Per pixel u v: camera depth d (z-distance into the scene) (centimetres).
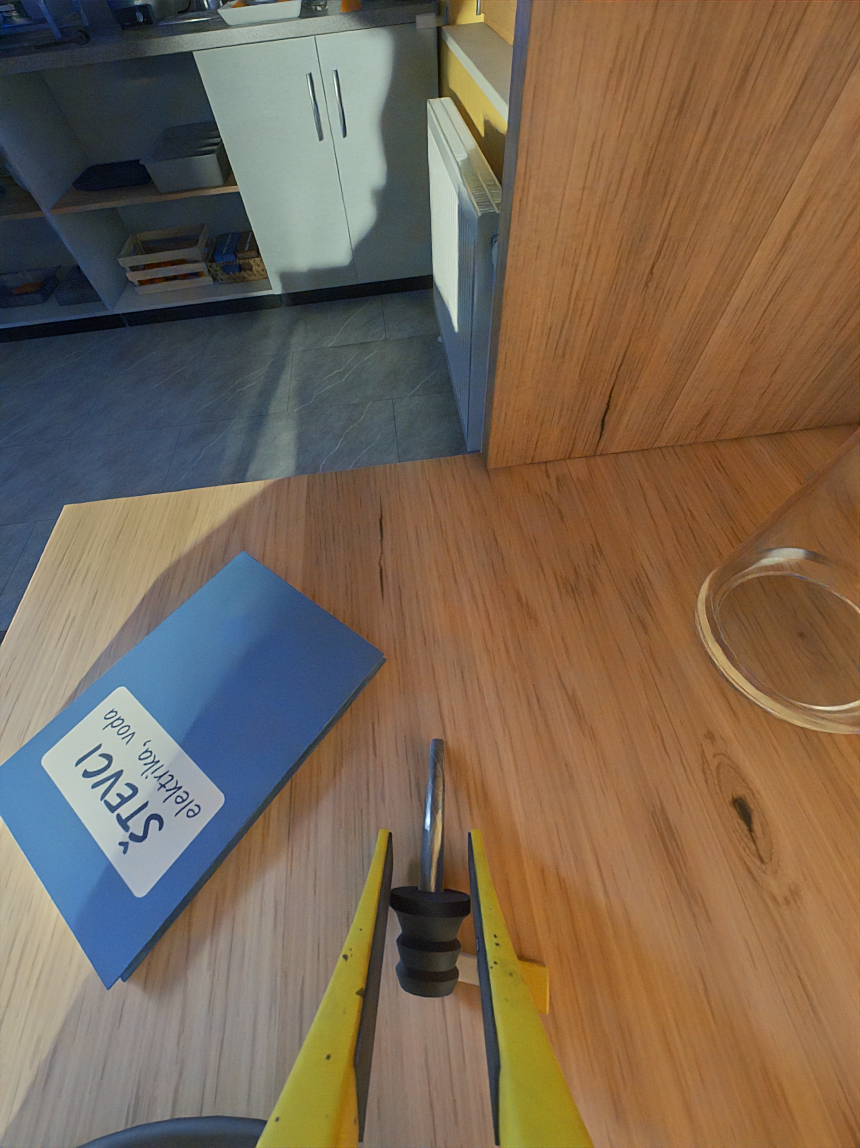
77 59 138.8
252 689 19.0
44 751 18.2
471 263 91.8
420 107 158.7
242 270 209.6
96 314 208.9
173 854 15.8
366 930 11.4
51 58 138.1
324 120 159.0
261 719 18.2
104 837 16.3
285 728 18.0
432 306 209.7
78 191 185.4
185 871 15.5
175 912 15.5
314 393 179.1
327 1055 8.6
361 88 153.2
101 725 18.6
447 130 109.7
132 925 14.8
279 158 166.6
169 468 160.7
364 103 156.4
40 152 174.7
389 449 157.8
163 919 14.8
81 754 18.0
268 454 161.0
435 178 128.9
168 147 181.8
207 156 168.0
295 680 19.1
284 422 170.4
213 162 169.8
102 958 14.4
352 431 164.6
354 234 190.3
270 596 21.5
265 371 190.1
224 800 16.7
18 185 196.0
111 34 149.1
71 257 236.4
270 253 193.1
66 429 177.8
